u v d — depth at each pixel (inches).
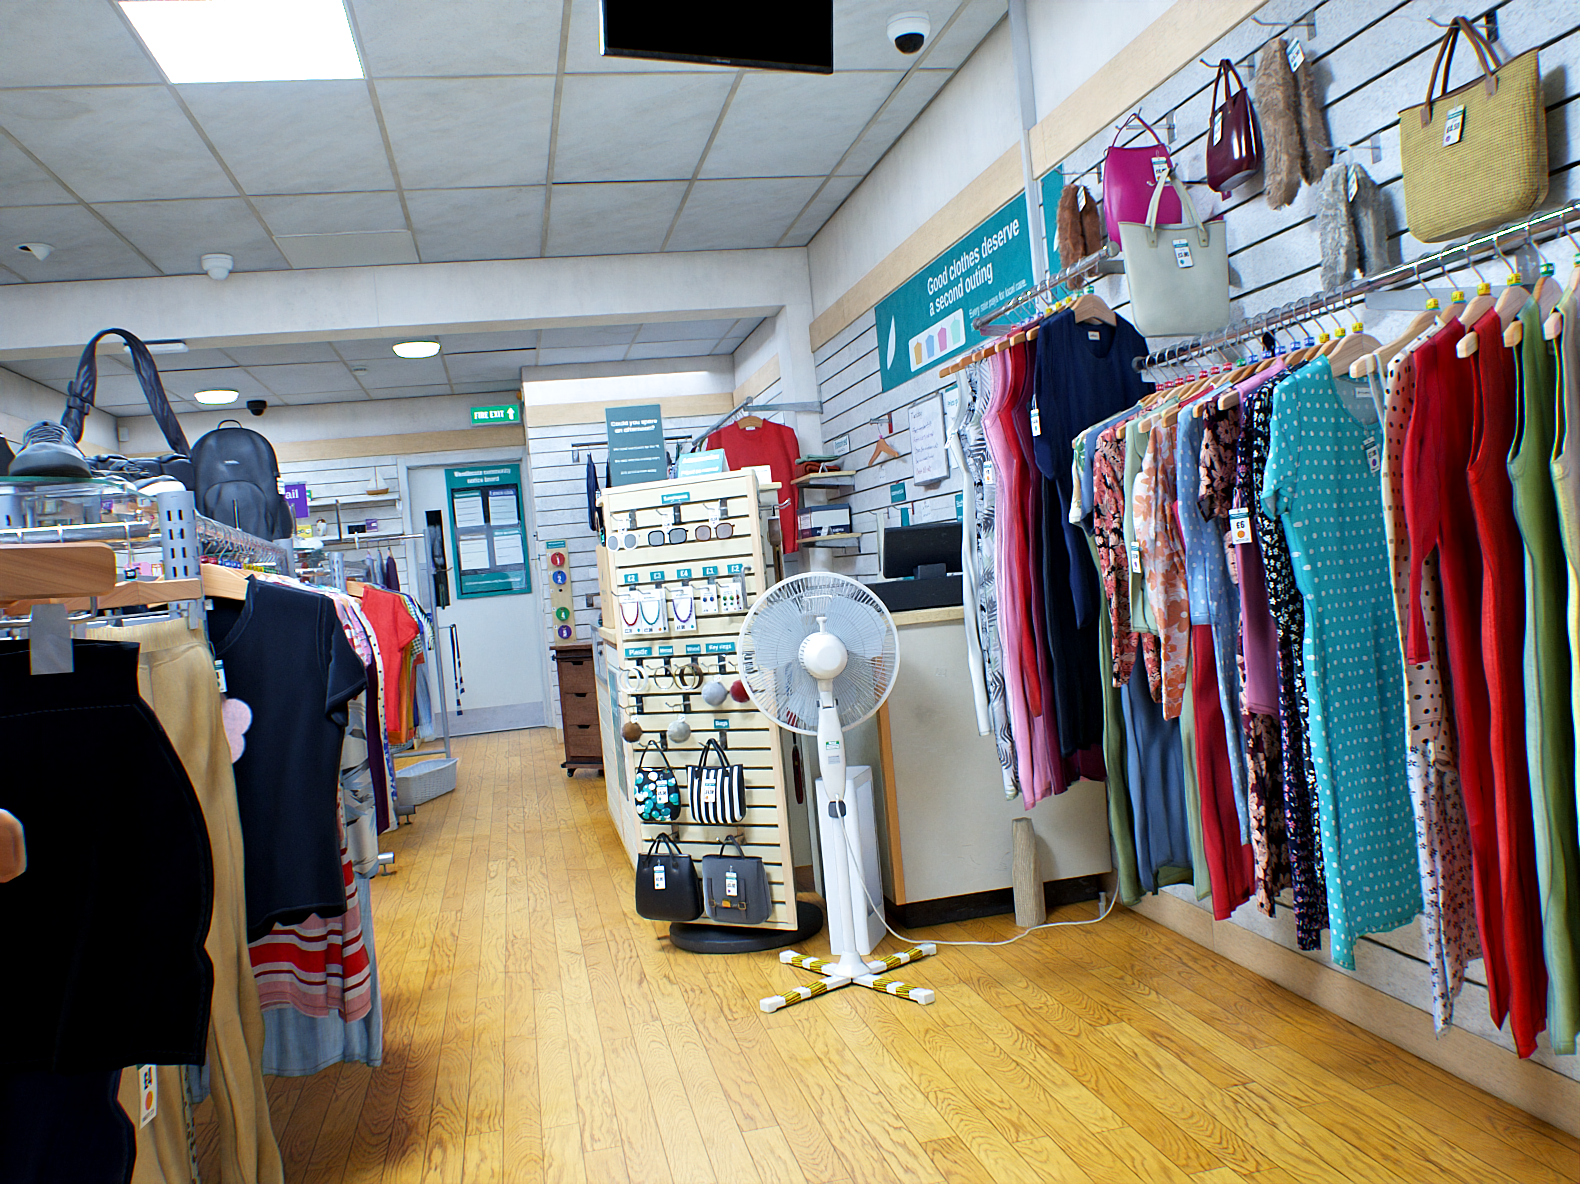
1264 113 101.88
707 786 145.61
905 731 148.17
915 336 205.56
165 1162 69.64
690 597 148.19
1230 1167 87.13
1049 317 117.83
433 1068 119.52
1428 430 66.21
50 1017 29.48
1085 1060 107.66
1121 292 138.15
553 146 194.02
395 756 307.32
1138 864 107.31
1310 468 79.19
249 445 200.44
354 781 101.94
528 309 259.84
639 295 264.46
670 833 153.04
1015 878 147.23
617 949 153.04
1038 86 154.63
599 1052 119.96
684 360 363.28
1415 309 81.58
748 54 119.70
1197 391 97.04
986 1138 95.13
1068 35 145.61
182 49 147.65
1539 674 60.98
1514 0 82.14
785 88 179.79
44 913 29.50
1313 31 102.19
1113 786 106.21
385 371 340.95
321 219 219.62
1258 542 85.07
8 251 219.04
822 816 142.54
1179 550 93.69
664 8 115.56
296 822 89.24
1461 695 68.20
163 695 73.80
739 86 177.30
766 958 144.23
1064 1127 95.68
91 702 30.32
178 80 156.15
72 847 29.88
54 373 299.73
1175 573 93.87
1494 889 68.85
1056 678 116.05
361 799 102.15
